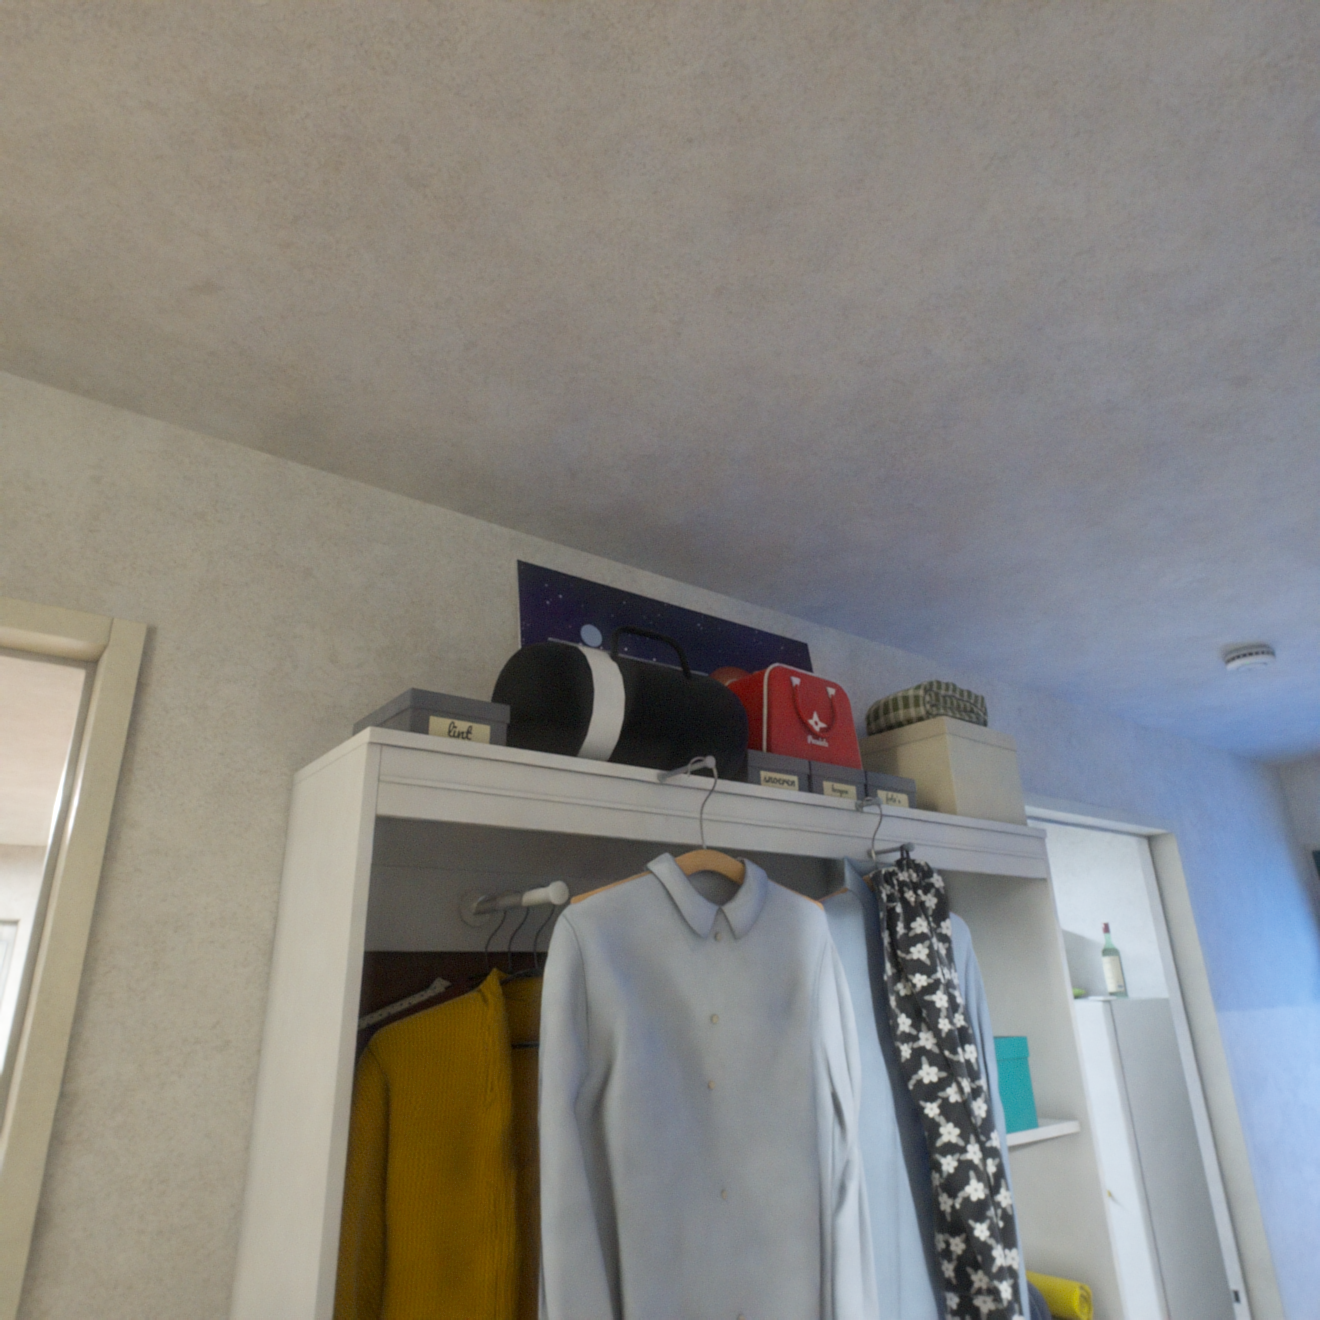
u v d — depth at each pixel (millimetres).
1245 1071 2714
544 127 880
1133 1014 3487
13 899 4427
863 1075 1337
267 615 1312
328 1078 947
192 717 1209
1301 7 792
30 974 1078
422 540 1509
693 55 817
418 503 1526
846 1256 1119
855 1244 1133
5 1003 4291
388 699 1388
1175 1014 2759
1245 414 1361
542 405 1292
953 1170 1251
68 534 1183
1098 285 1101
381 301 1092
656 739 1315
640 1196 976
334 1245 886
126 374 1204
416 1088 1031
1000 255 1051
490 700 1498
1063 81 851
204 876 1161
